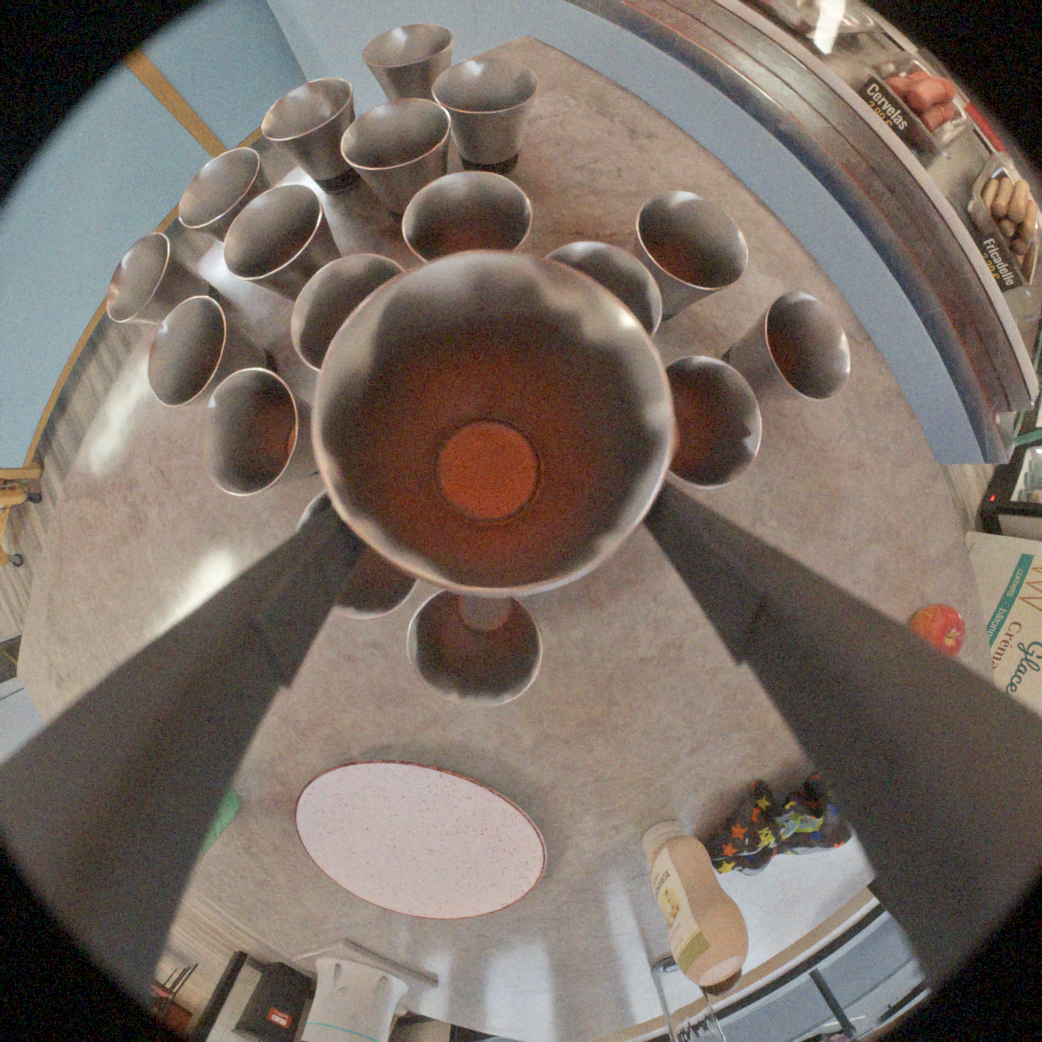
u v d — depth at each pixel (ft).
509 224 0.740
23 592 3.457
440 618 0.875
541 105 0.873
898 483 1.060
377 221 0.902
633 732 1.089
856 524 1.064
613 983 1.292
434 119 0.636
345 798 1.036
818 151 0.761
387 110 0.601
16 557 3.250
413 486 0.421
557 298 0.301
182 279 0.672
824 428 1.026
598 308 0.290
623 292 0.754
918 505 1.075
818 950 2.795
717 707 1.097
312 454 0.782
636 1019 1.399
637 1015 1.387
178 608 0.983
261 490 0.666
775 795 1.163
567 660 1.054
